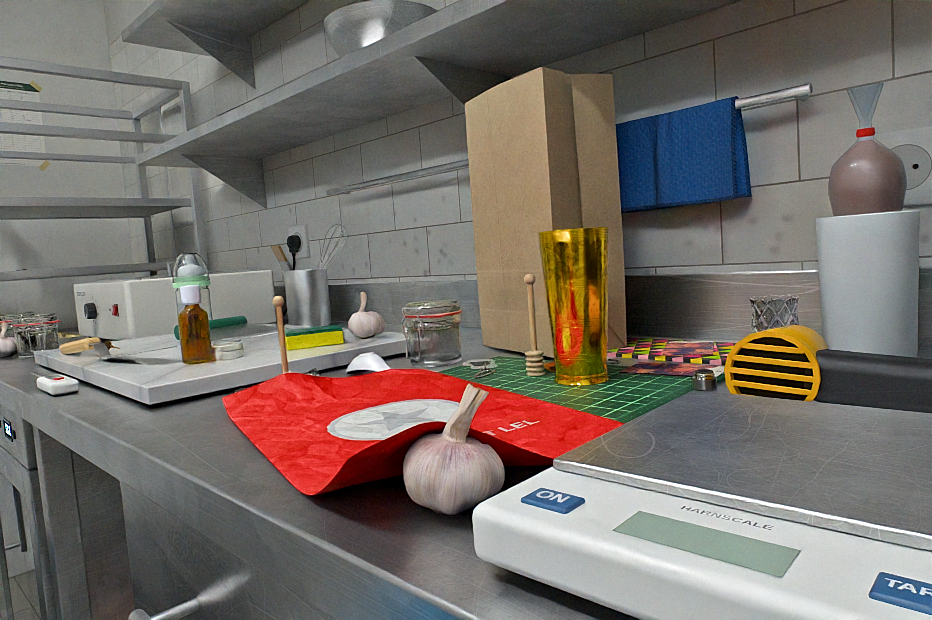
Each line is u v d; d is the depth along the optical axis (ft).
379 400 2.053
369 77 3.362
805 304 2.538
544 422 1.640
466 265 3.985
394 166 4.380
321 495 1.274
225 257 6.404
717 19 2.742
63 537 3.172
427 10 3.416
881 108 2.357
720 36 2.741
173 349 3.257
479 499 1.090
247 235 6.019
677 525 0.792
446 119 3.974
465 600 0.851
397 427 1.725
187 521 1.493
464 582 0.897
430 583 0.901
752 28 2.646
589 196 2.597
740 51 2.689
